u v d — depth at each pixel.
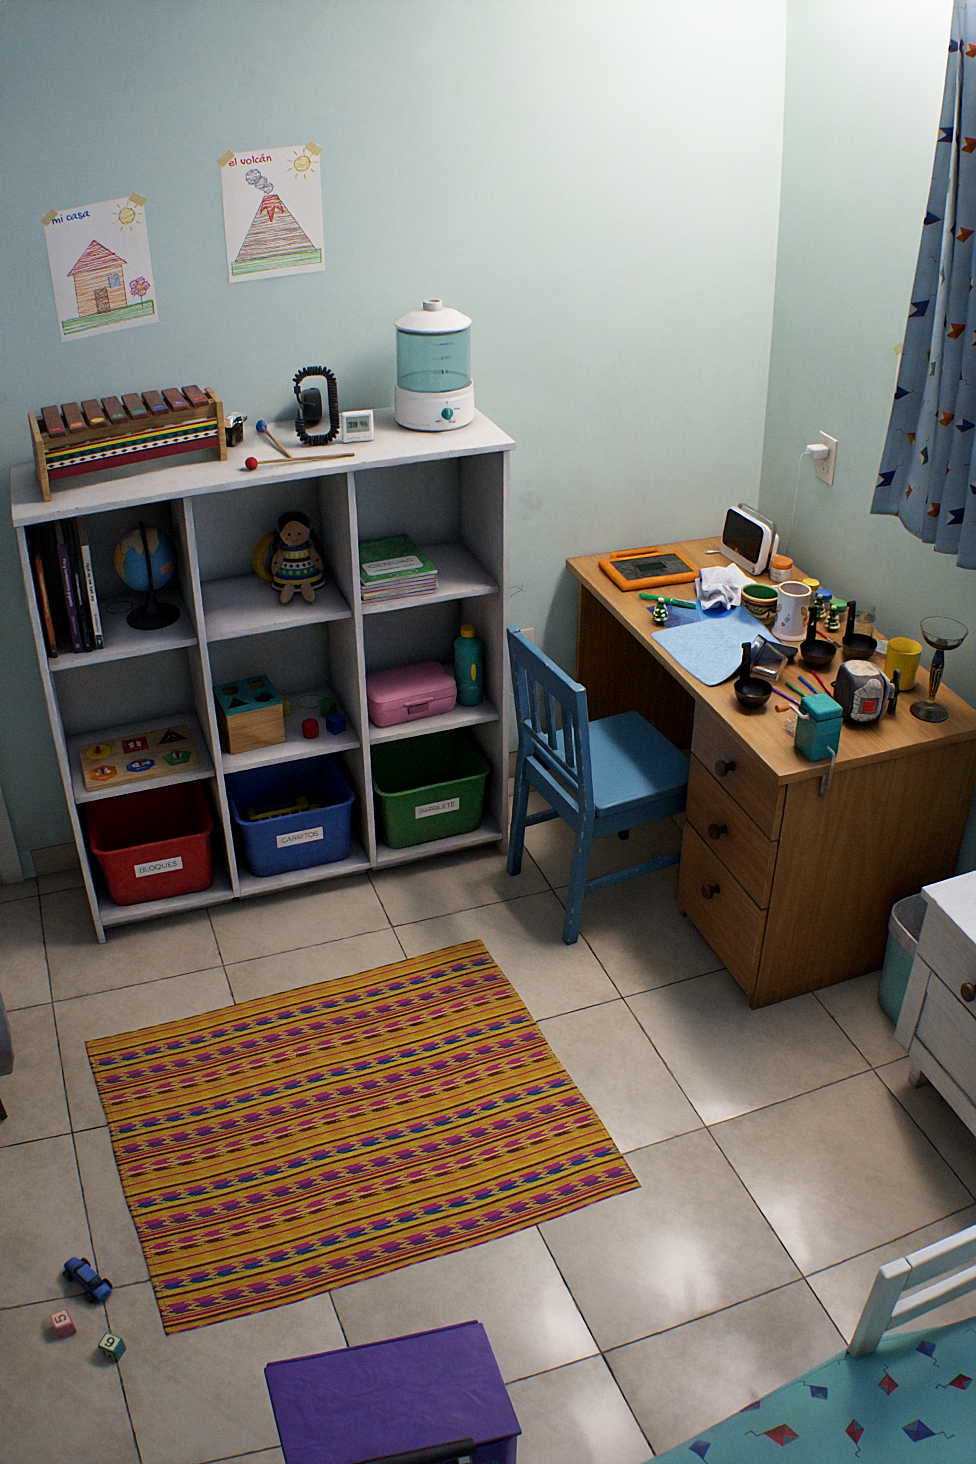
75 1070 2.592
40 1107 2.500
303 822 2.986
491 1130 2.479
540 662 2.704
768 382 3.157
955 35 2.005
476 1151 2.434
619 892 3.100
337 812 3.004
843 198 2.663
